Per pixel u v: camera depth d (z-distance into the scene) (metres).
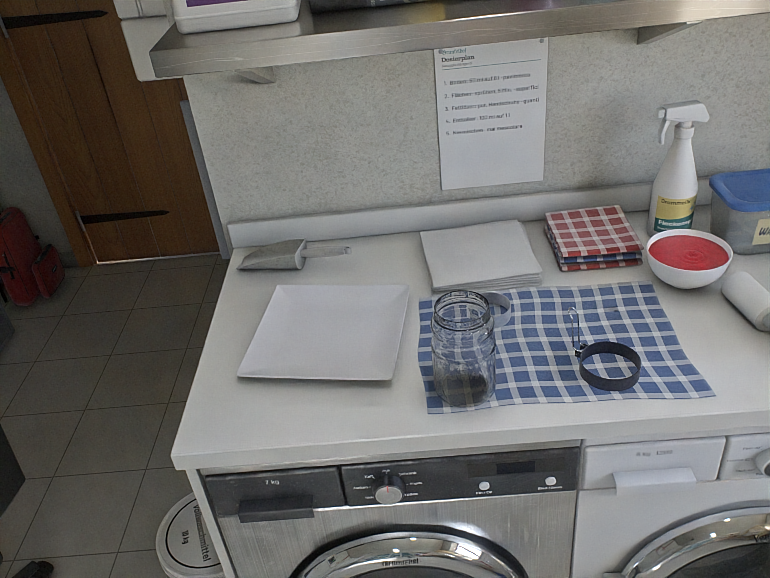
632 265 1.335
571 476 1.121
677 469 1.111
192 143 1.451
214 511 1.190
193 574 1.626
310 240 1.525
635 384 1.076
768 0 1.015
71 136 2.984
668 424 1.027
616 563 1.260
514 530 1.204
